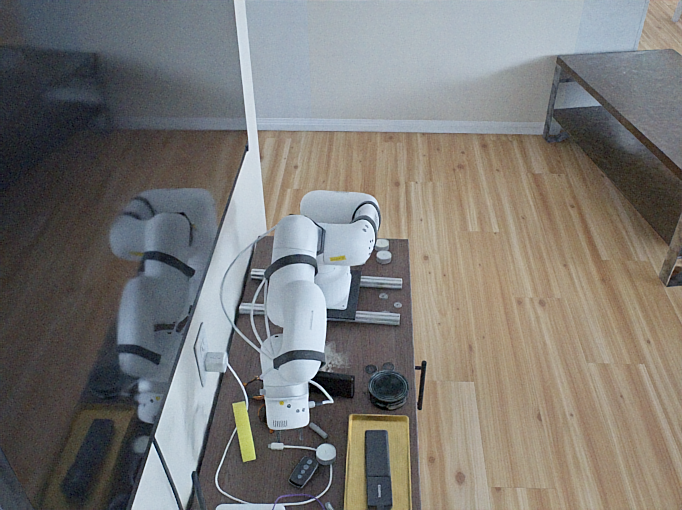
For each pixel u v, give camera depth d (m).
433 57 3.240
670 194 2.706
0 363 0.461
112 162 0.655
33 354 0.508
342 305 1.586
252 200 1.822
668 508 1.783
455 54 3.224
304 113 3.464
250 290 1.680
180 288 0.903
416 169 3.196
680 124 2.589
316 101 3.418
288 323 1.113
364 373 1.458
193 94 0.943
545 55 3.201
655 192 2.719
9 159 0.467
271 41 3.235
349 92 3.377
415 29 3.160
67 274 0.563
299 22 3.170
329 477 1.254
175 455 1.139
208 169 1.041
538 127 3.433
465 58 3.234
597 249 2.688
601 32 3.165
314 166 3.231
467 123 3.443
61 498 0.558
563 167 3.196
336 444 1.312
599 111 3.305
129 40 0.691
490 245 2.718
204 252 1.029
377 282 1.669
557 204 2.947
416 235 2.779
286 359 1.098
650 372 2.168
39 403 0.518
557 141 3.383
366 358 1.492
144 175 0.749
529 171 3.170
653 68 3.026
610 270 2.582
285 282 1.161
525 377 2.161
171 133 0.845
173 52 0.844
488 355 2.240
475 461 1.914
